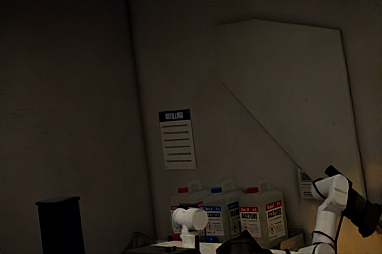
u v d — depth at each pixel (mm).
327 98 3216
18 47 3439
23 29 3465
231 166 3640
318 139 3256
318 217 2491
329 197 2482
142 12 3905
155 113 3928
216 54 3556
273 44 3344
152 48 3888
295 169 3403
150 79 3923
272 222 3324
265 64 3375
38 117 3498
